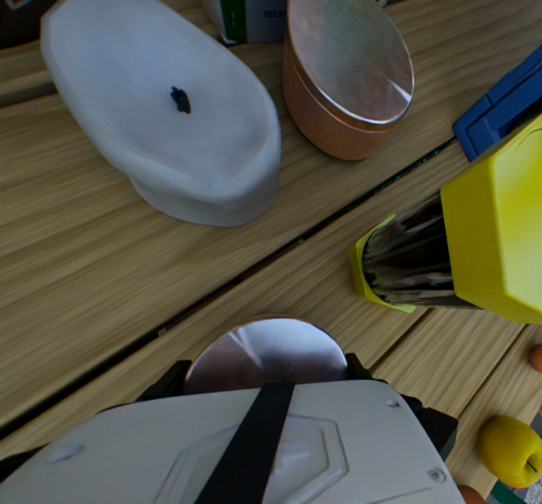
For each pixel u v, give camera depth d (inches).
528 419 13.97
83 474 2.15
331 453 2.70
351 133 6.49
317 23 5.42
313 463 2.59
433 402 10.41
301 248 7.54
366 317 8.72
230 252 6.64
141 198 5.74
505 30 11.78
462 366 11.18
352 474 2.49
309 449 2.76
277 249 7.31
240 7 5.74
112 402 5.63
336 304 8.16
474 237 3.42
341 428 3.12
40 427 5.12
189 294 6.25
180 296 6.16
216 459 2.47
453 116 10.37
